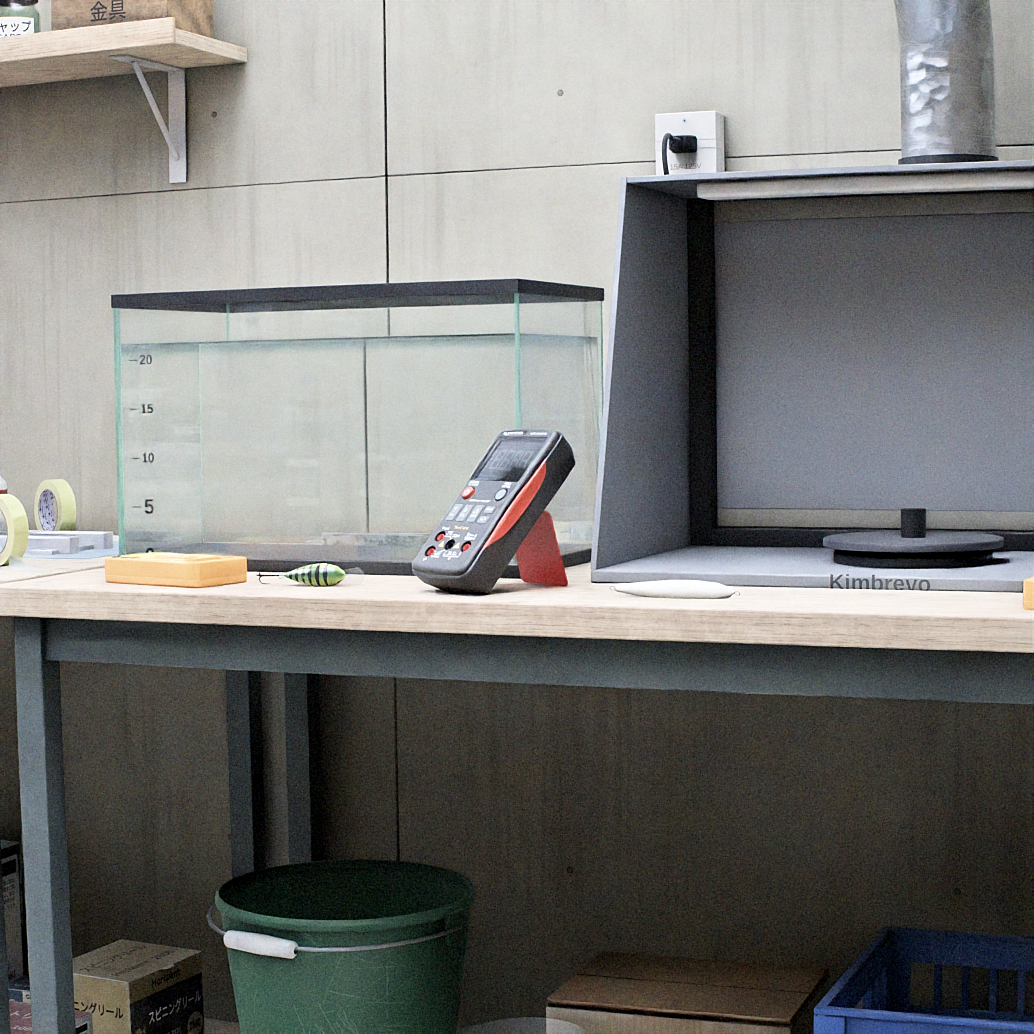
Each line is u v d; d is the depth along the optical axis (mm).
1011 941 2051
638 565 1939
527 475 1824
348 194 2458
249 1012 2111
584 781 2395
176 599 1866
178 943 2628
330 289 2006
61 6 2425
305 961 2052
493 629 1747
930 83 2046
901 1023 1811
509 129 2373
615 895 2390
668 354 2089
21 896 2614
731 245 2148
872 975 2017
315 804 2484
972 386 2061
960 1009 2080
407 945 2065
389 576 1994
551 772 2410
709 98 2278
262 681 2551
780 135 2250
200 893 2609
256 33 2491
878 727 2256
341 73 2450
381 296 1985
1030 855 2199
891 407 2095
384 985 2062
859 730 2264
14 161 2640
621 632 1703
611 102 2323
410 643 1811
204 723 2588
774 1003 2089
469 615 1754
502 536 1807
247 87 2500
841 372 2112
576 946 2414
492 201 2387
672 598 1752
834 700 2273
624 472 1969
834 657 1665
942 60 2040
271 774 2556
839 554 1920
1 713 2709
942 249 2062
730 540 2149
